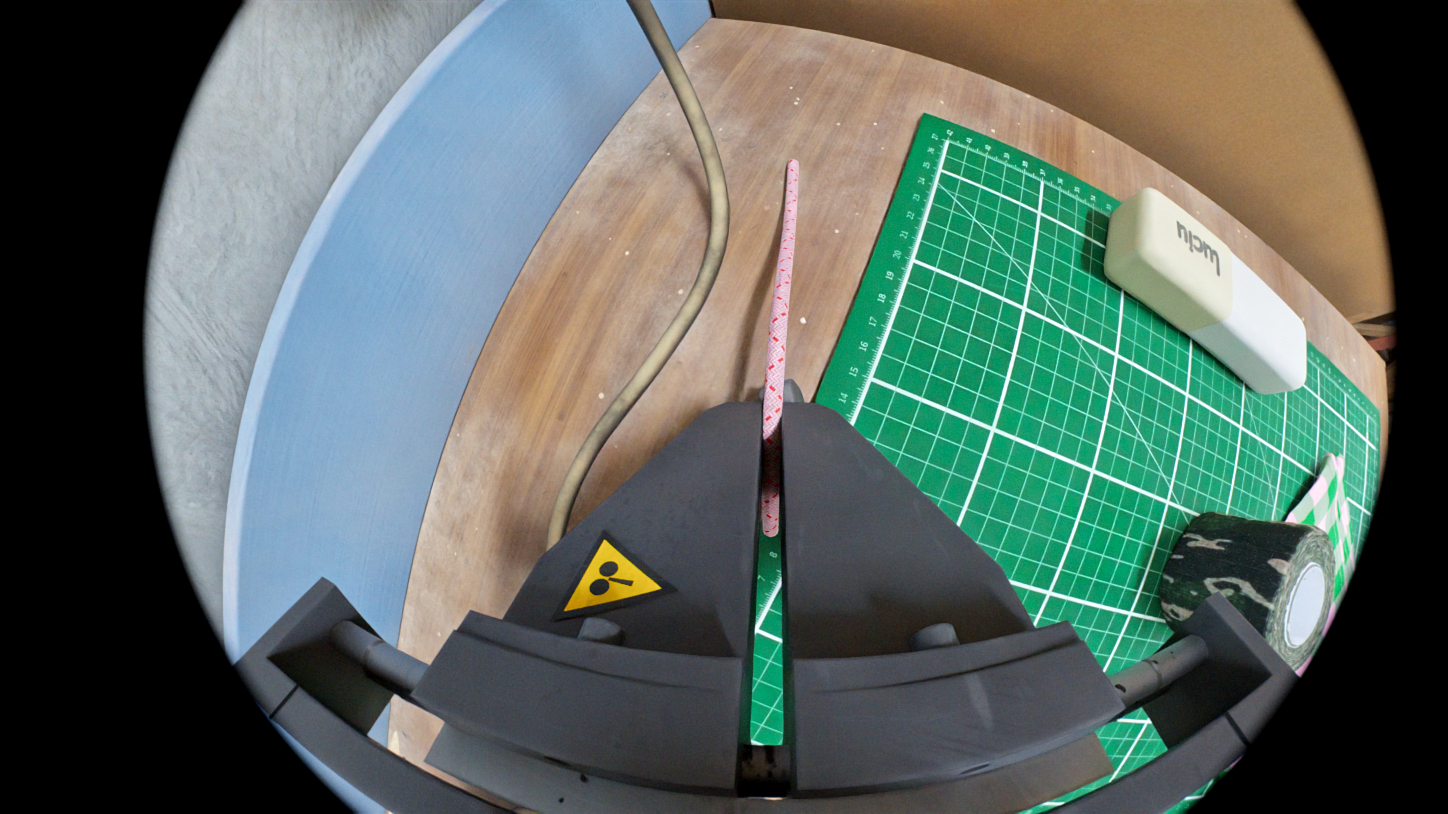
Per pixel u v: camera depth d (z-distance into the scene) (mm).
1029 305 124
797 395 115
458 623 116
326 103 58
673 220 152
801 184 150
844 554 50
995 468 112
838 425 88
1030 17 131
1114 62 124
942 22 162
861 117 157
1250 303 82
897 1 161
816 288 138
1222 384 103
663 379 135
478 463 135
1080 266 125
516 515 128
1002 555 104
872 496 63
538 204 148
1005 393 118
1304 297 104
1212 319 91
